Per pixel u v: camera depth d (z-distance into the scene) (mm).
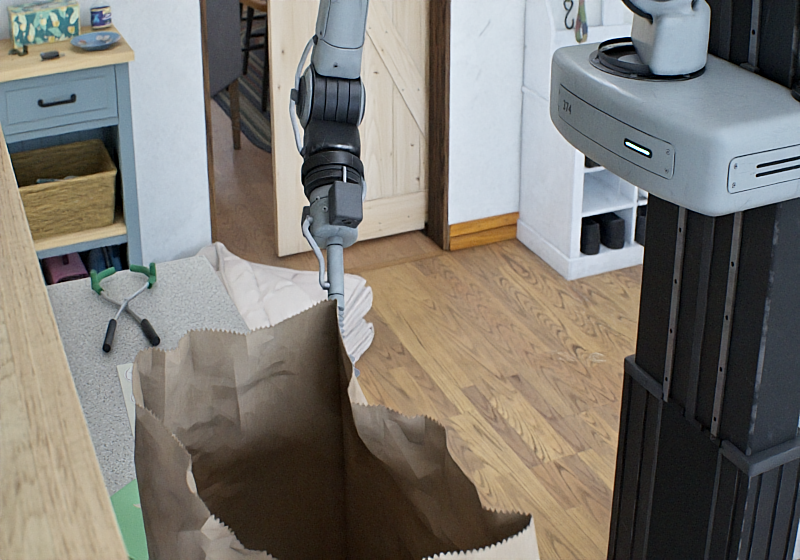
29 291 651
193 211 3779
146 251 3755
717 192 1075
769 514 1383
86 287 1758
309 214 1306
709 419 1409
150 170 3671
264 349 850
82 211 3289
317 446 928
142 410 763
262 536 959
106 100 3179
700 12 1178
